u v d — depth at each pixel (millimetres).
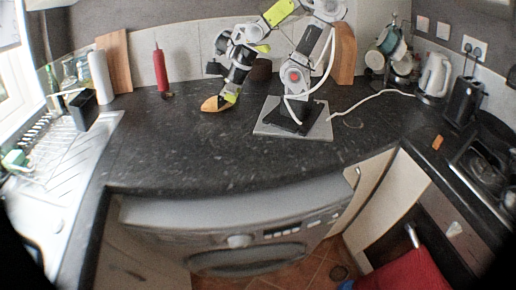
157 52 667
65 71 530
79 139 407
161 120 551
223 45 515
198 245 352
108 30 623
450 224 220
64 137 391
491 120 341
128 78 704
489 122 349
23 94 292
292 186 428
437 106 599
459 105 425
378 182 613
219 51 536
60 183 227
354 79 862
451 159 328
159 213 321
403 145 463
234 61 529
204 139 485
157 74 702
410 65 663
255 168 402
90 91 458
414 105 631
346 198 387
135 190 313
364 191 605
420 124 509
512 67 221
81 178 278
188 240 329
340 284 574
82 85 636
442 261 185
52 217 136
